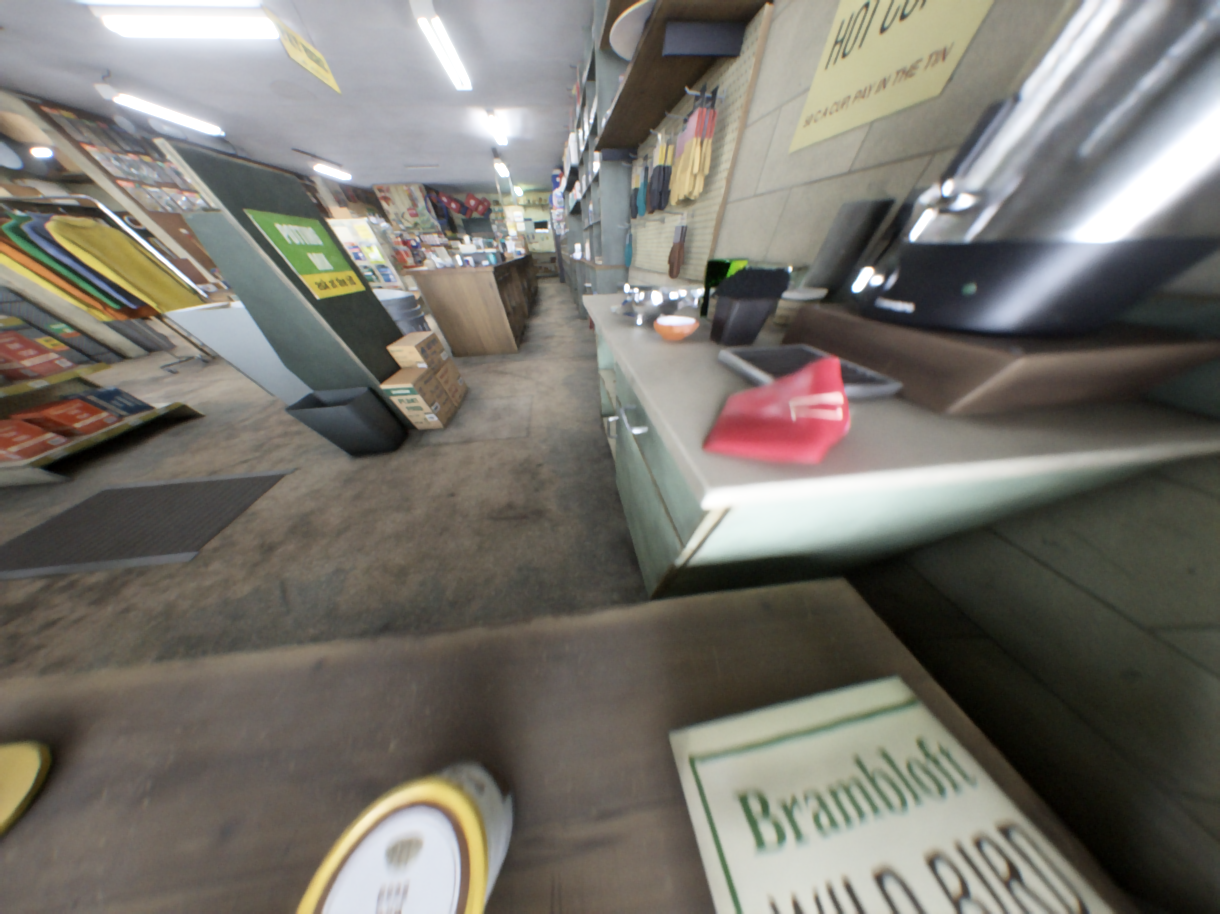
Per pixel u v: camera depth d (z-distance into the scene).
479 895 0.172
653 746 0.286
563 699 0.318
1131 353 0.254
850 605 0.389
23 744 0.294
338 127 3.968
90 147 3.265
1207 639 0.314
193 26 2.054
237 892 0.227
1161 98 0.181
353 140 4.441
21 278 2.730
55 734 0.307
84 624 0.893
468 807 0.200
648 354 0.505
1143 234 0.215
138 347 3.405
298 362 1.366
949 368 0.292
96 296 2.253
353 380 1.480
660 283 1.793
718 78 0.922
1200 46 0.167
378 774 0.276
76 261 2.091
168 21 2.048
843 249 0.546
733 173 0.958
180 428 1.920
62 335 2.924
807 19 0.635
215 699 0.327
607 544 1.072
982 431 0.279
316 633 0.851
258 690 0.333
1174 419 0.286
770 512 0.299
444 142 4.665
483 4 2.066
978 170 0.253
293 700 0.324
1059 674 0.424
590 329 3.781
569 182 3.719
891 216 0.539
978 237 0.260
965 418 0.300
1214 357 0.273
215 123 3.715
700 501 0.246
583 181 2.937
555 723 0.302
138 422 1.750
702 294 0.608
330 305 1.272
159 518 1.248
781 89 0.728
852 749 0.233
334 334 1.277
